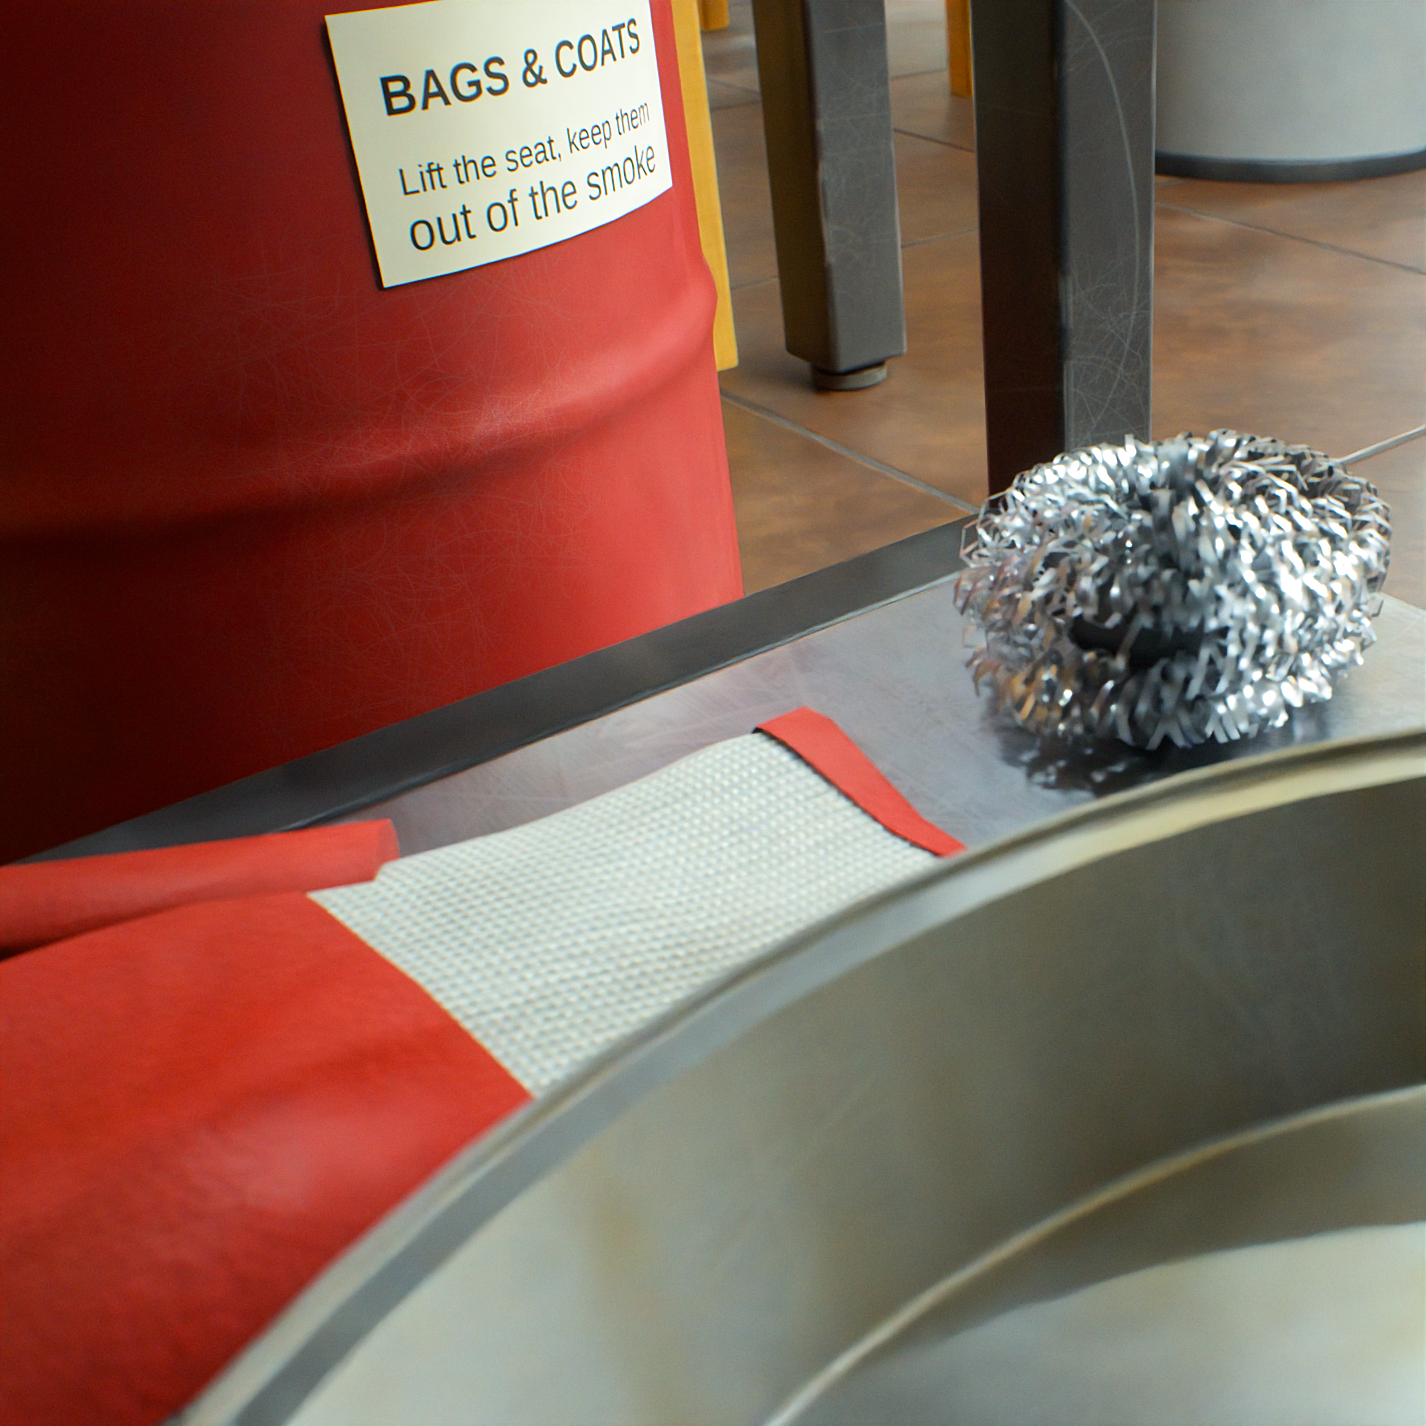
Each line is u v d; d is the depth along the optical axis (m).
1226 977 0.219
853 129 0.797
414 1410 0.150
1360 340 0.926
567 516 0.486
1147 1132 0.221
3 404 0.400
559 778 0.304
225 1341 0.185
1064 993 0.207
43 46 0.367
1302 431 0.818
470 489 0.459
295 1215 0.195
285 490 0.428
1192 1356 0.199
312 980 0.234
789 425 0.824
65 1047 0.227
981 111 0.362
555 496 0.481
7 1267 0.193
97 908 0.252
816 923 0.186
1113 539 0.300
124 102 0.378
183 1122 0.208
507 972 0.236
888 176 0.819
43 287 0.390
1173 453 0.316
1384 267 1.036
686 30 0.805
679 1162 0.174
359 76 0.400
